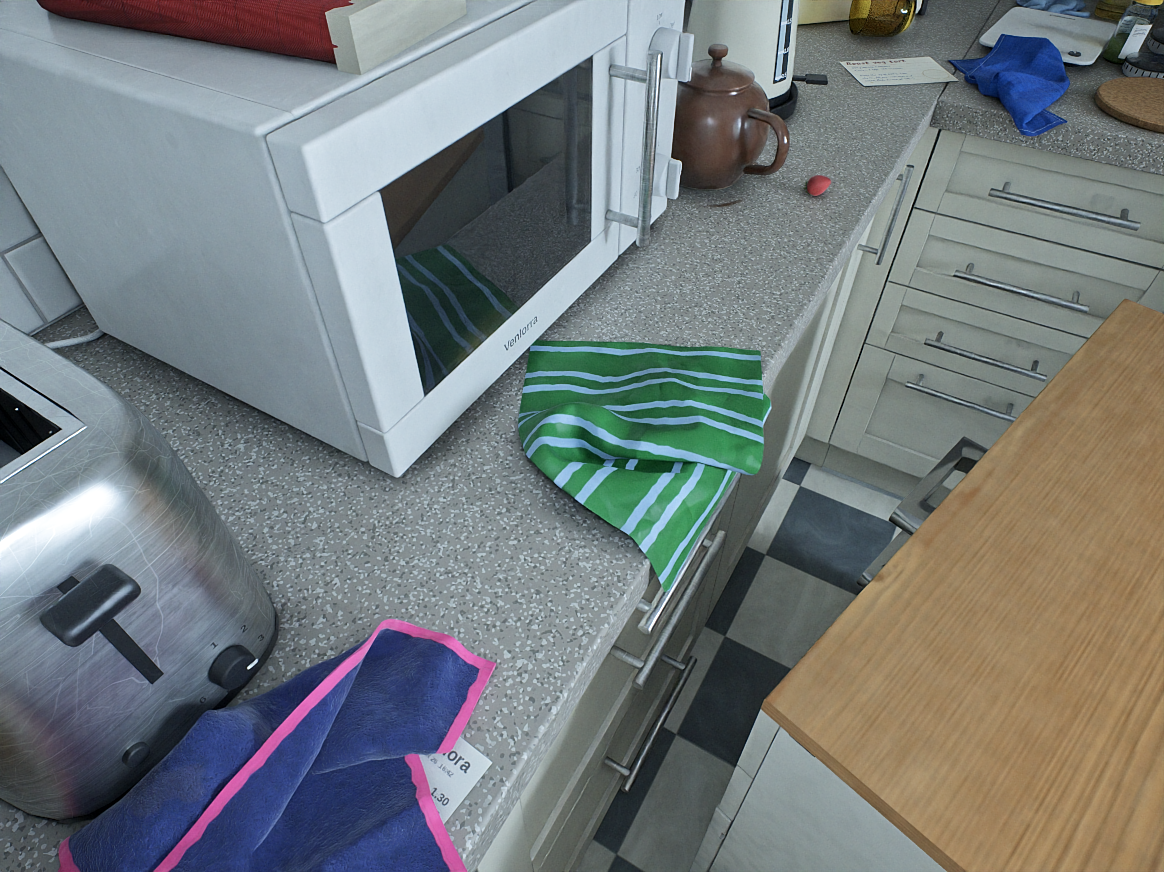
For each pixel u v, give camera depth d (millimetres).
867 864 588
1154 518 692
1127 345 868
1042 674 585
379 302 453
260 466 574
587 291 734
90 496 318
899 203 1124
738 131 804
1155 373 833
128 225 509
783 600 1525
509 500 550
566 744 720
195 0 434
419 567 509
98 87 420
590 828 1033
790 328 692
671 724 1347
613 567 508
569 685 450
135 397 629
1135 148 975
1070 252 1132
